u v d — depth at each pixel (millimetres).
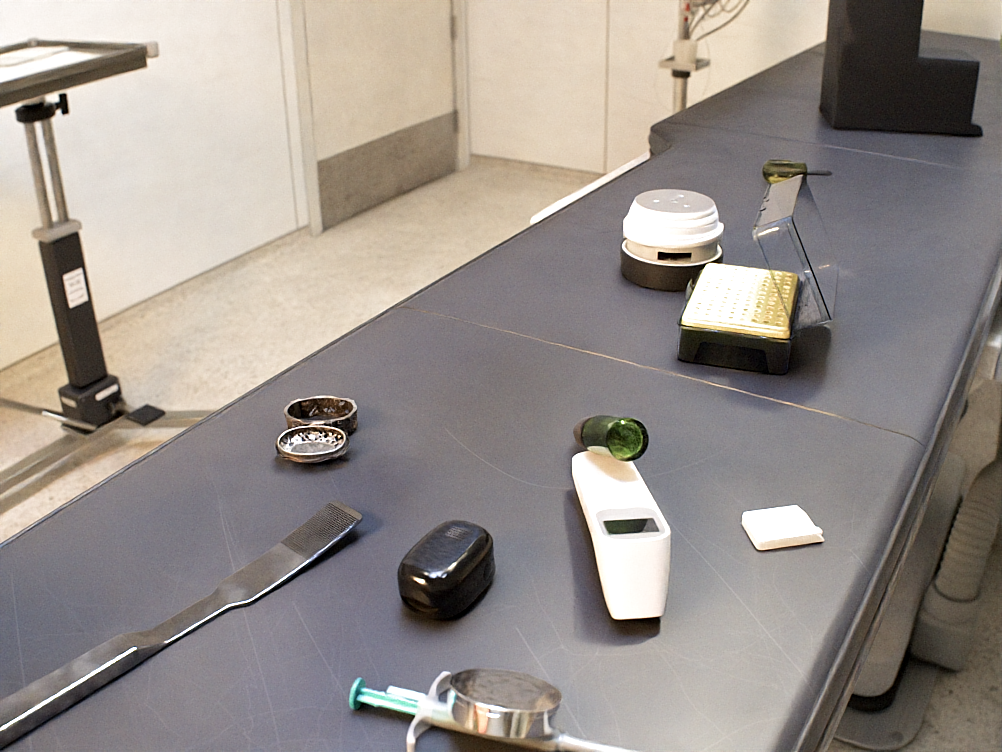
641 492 557
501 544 572
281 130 3303
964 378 773
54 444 2162
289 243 3478
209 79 2972
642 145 3869
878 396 714
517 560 559
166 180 2934
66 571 548
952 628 1576
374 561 560
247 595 528
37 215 2569
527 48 3952
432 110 4011
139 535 580
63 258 2030
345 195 3681
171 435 2378
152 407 2187
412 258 3370
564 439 671
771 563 549
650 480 625
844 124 1406
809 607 516
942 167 1246
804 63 1882
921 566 1701
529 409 707
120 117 2724
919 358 767
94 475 2223
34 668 478
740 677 473
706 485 619
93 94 2623
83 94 2594
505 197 3936
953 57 1351
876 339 796
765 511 581
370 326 835
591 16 3745
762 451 651
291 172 3402
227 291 3157
